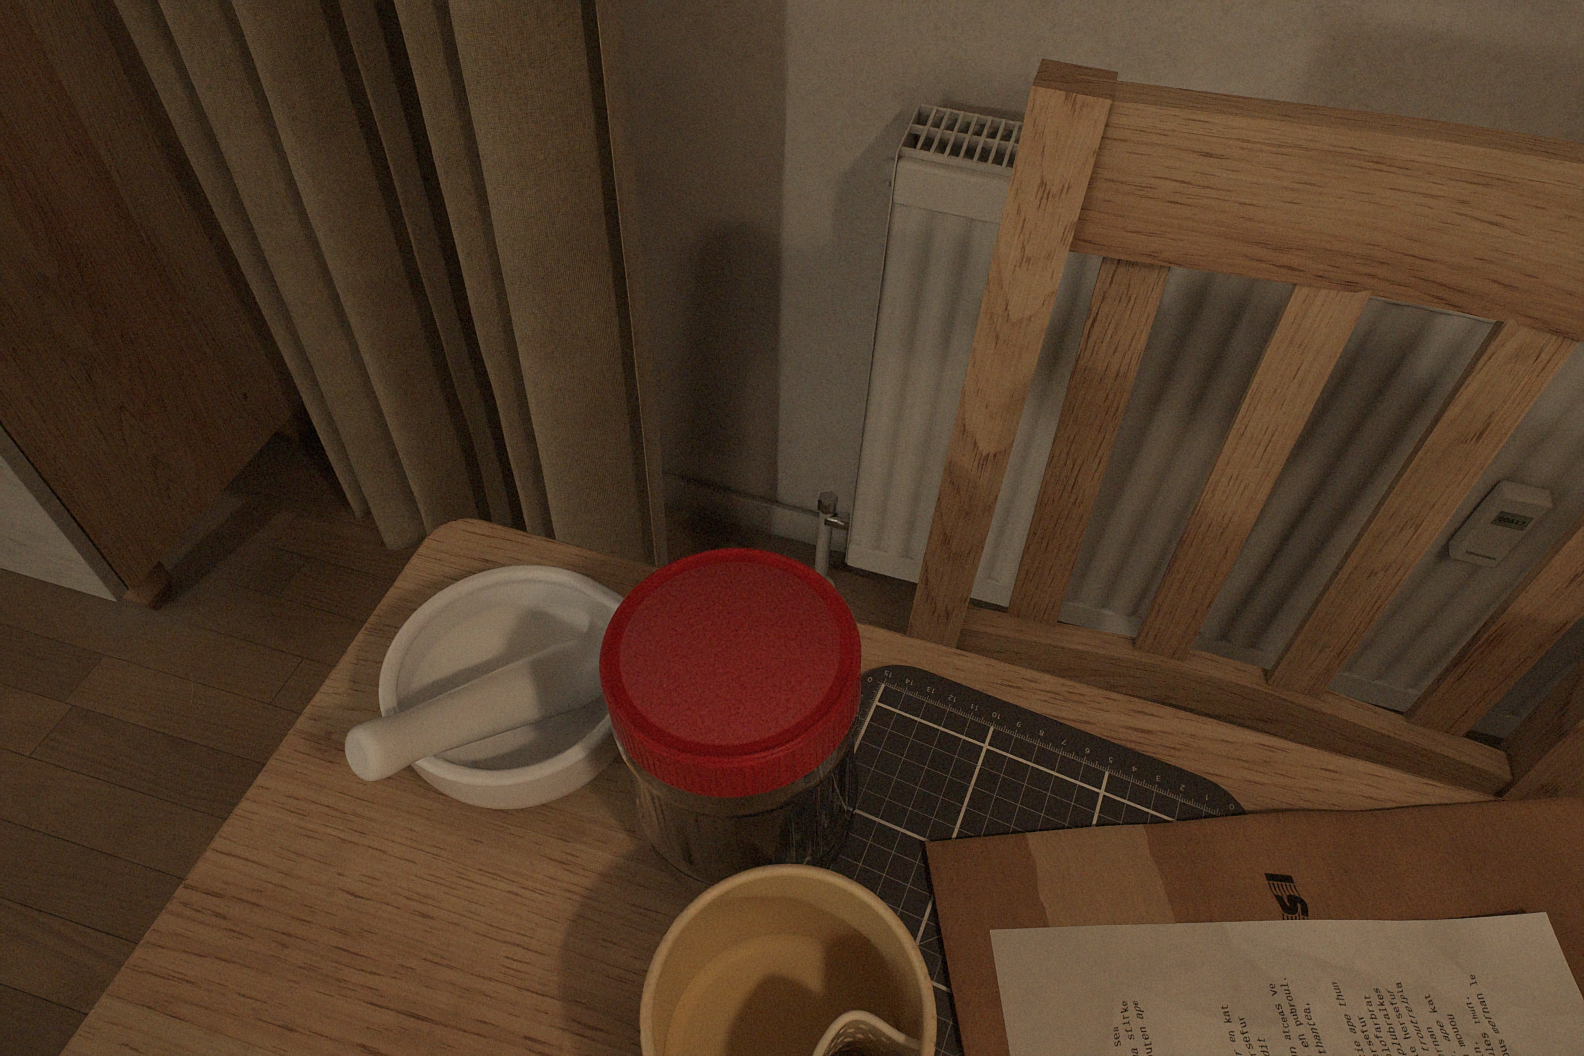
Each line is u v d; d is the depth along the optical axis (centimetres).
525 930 39.0
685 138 105.6
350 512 146.7
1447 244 46.6
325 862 40.4
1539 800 43.8
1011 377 54.6
